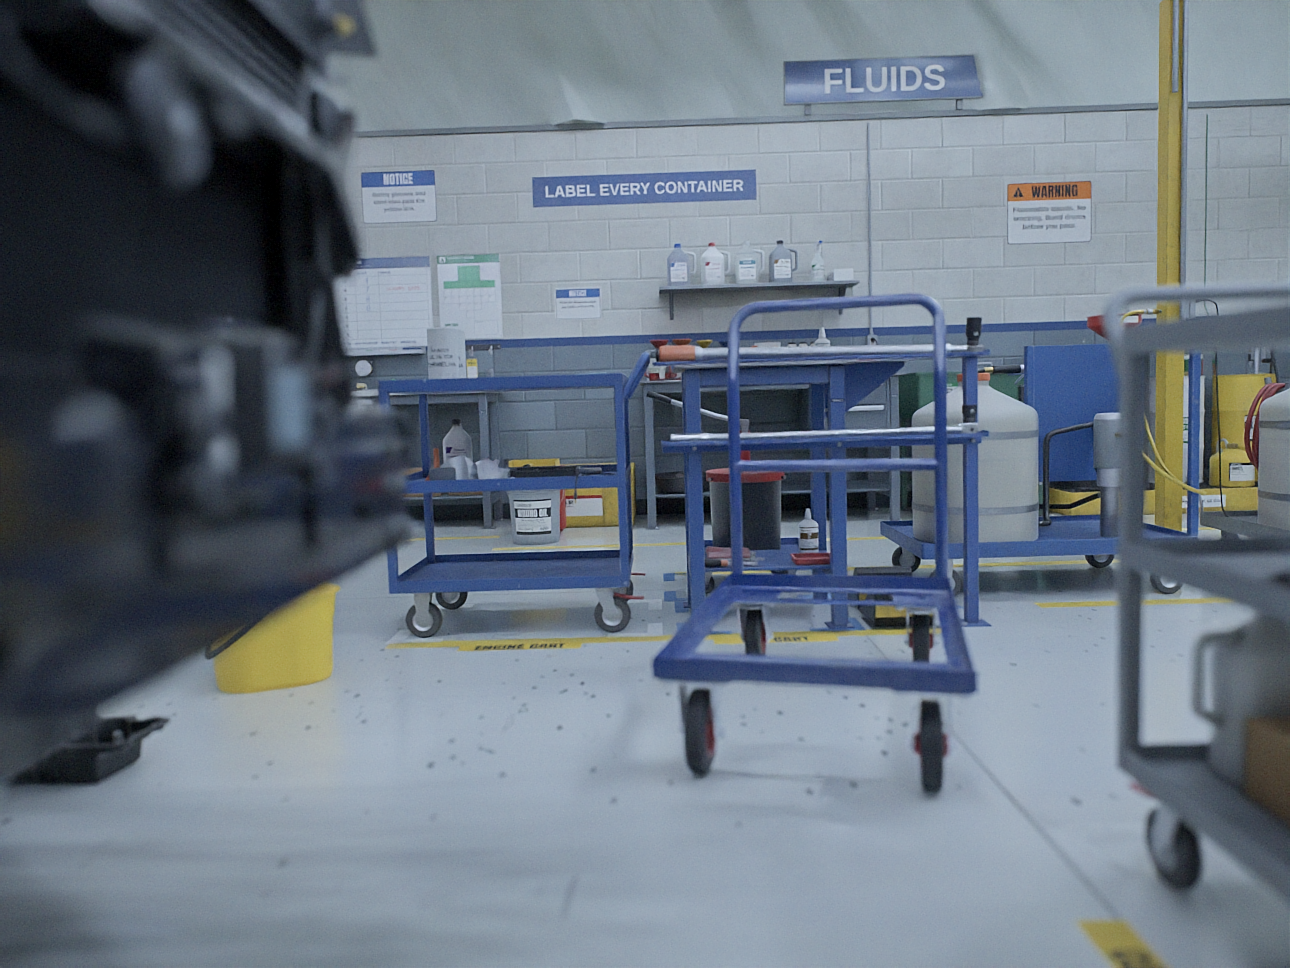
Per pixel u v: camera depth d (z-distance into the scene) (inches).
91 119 25.19
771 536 150.53
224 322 42.60
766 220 246.95
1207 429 249.67
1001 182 245.51
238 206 44.45
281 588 34.14
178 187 38.94
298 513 35.96
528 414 251.51
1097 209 245.73
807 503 252.40
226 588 29.83
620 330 249.55
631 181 246.53
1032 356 149.67
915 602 98.73
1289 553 58.69
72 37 29.45
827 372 122.49
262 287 46.74
